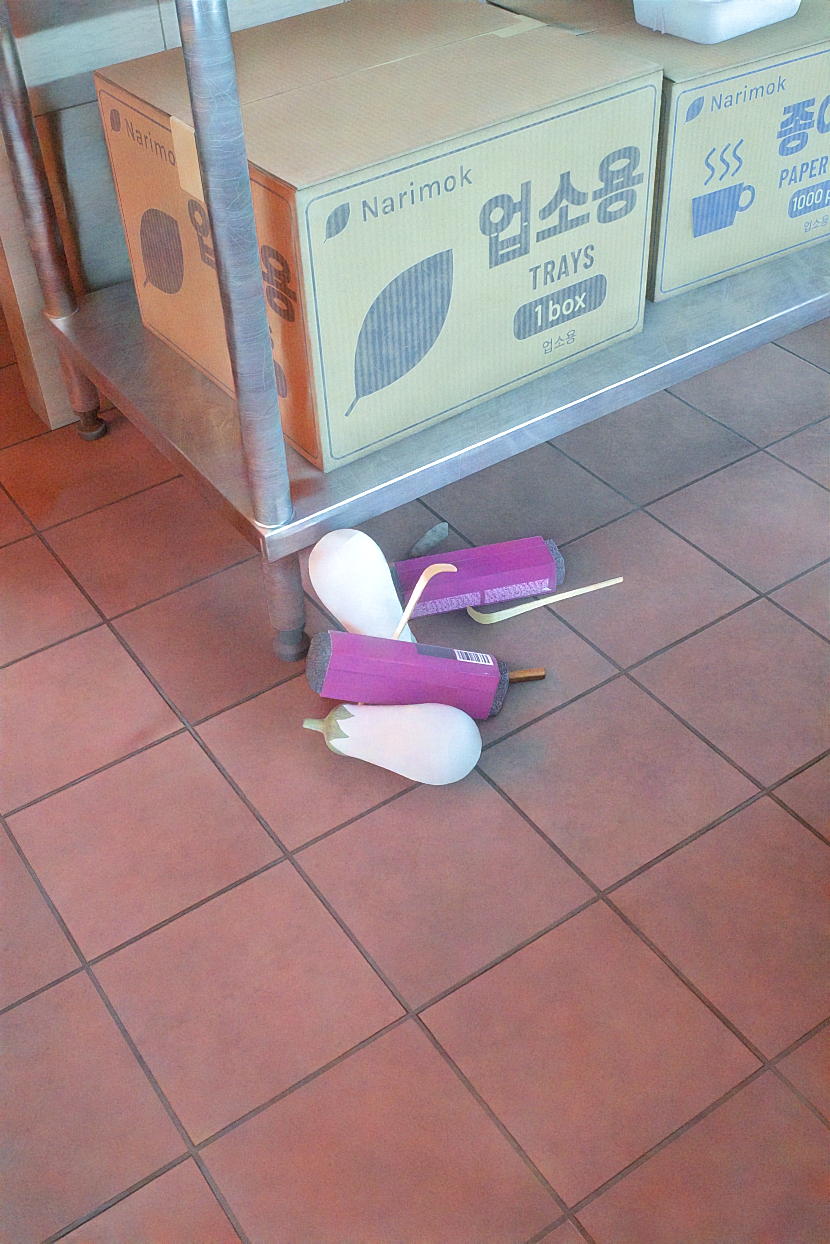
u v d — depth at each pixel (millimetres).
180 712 1333
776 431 1660
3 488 1643
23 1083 1032
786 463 1607
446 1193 952
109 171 1589
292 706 1332
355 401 1296
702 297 1562
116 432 1727
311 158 1170
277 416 1192
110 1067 1039
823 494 1557
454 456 1342
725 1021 1045
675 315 1533
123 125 1363
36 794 1259
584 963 1091
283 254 1192
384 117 1235
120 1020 1071
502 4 1598
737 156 1490
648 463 1620
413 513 1566
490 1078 1018
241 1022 1064
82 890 1171
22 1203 960
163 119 1278
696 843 1179
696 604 1421
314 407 1276
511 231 1301
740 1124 980
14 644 1422
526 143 1252
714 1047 1029
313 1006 1072
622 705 1312
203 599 1465
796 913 1118
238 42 1417
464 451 1347
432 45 1379
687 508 1549
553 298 1388
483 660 1286
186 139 1251
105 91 1364
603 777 1243
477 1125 990
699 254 1548
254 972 1099
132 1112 1010
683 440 1654
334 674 1245
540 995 1071
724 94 1428
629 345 1486
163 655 1398
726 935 1105
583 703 1317
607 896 1141
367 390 1298
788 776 1233
